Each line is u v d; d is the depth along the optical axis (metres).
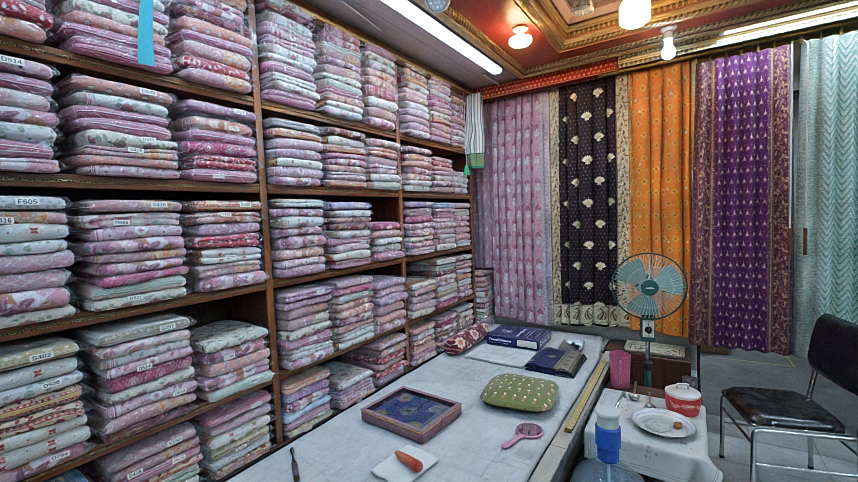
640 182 2.606
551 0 1.976
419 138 2.526
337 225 1.880
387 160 2.221
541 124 2.941
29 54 1.039
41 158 1.033
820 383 3.100
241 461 1.504
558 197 2.935
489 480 1.386
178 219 1.351
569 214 2.871
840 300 2.085
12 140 0.988
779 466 1.840
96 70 1.157
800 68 2.096
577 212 2.853
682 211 2.515
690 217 2.470
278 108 1.664
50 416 1.038
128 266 1.183
